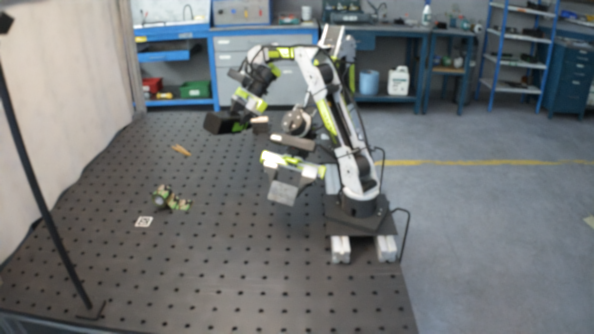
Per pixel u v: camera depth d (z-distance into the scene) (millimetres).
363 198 930
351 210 959
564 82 3418
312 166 1008
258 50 1085
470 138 3192
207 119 1074
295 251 944
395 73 3543
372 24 3335
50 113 1093
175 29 3261
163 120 1735
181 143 1508
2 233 862
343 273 872
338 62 1040
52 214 1068
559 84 3447
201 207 1115
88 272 858
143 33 3263
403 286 828
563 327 1395
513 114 3754
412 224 2148
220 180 1251
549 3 3528
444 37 3818
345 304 789
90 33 1334
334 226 959
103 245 951
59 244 645
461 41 3677
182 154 1421
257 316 763
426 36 3277
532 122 3565
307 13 3550
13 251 976
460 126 3430
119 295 799
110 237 982
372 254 928
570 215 2137
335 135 936
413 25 3440
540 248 1888
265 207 1114
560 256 1811
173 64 4004
